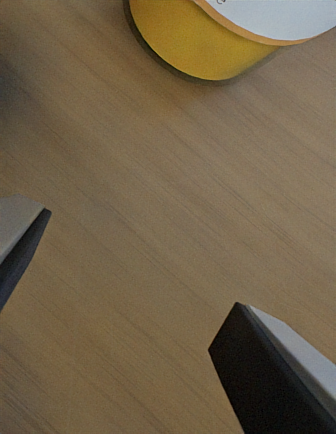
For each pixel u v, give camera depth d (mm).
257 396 54
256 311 65
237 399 57
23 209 65
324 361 57
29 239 57
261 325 61
